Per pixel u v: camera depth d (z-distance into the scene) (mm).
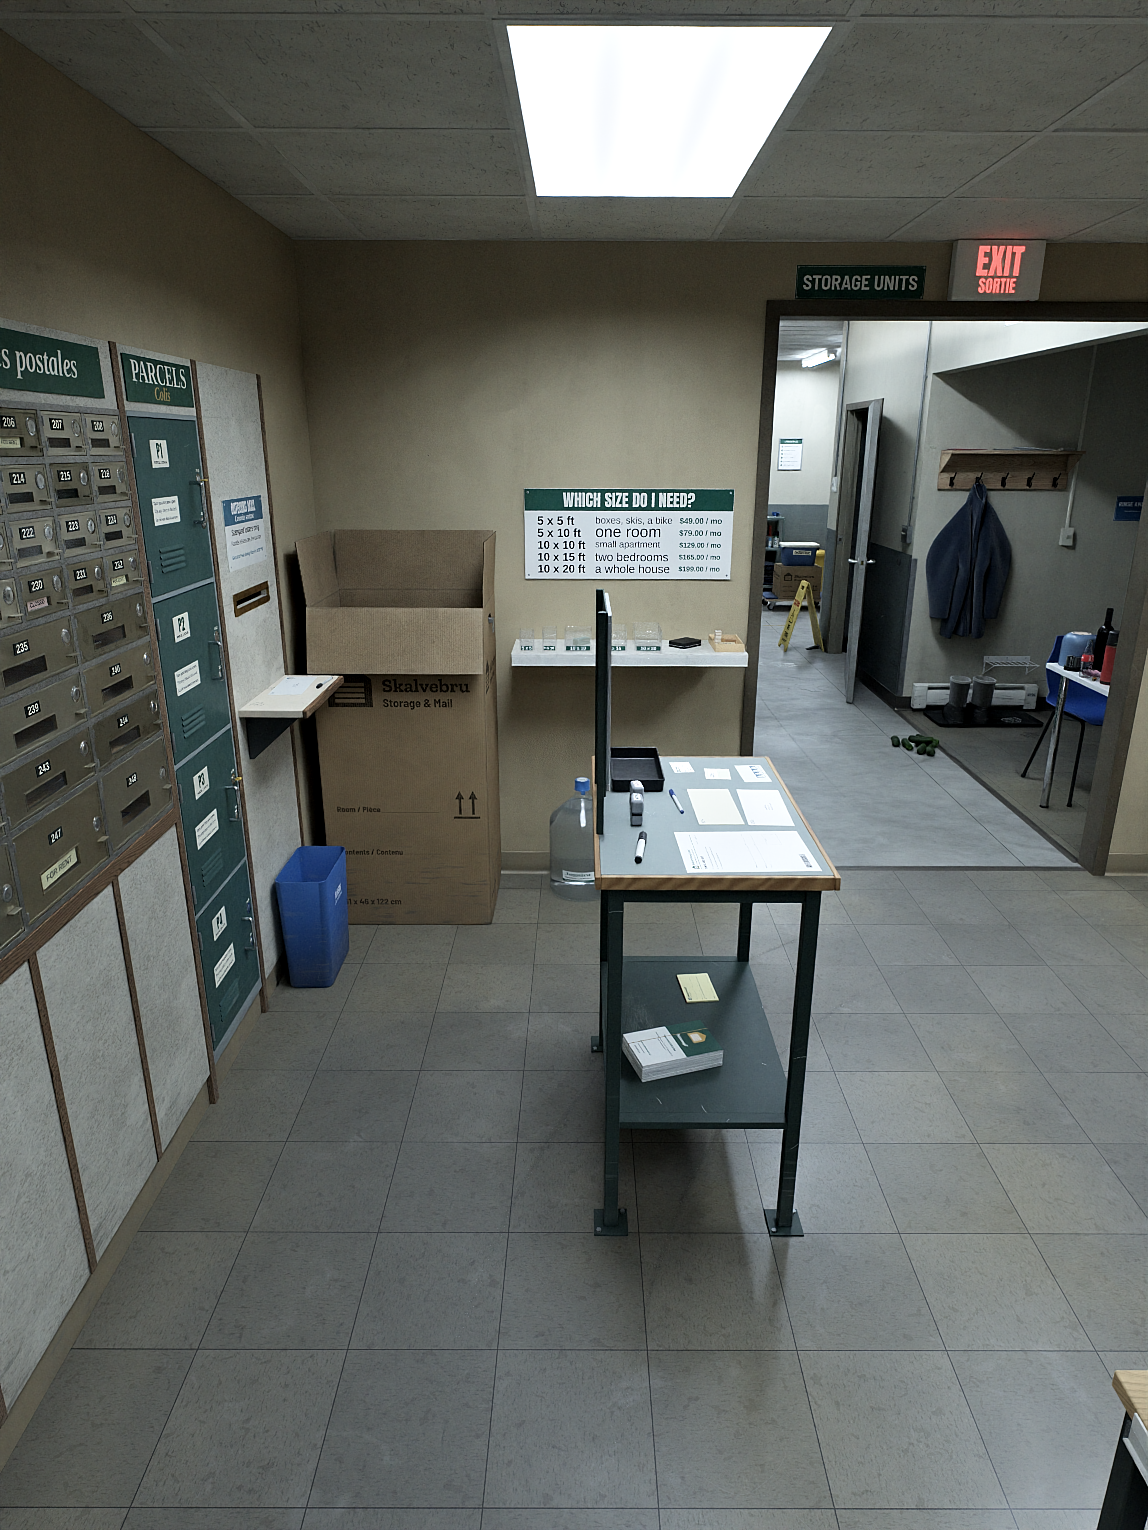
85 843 1964
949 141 2268
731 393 3516
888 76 1873
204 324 2575
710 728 3916
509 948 3496
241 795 2857
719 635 3653
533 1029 3010
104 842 2042
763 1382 1876
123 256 2120
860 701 6933
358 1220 2264
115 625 2087
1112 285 3405
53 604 1842
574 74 1859
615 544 3677
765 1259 2160
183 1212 2286
